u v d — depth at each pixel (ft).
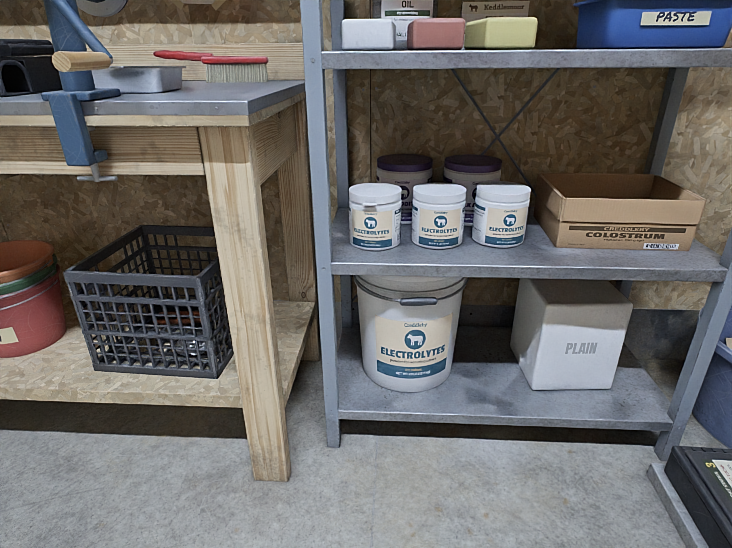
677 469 3.571
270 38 4.143
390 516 3.563
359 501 3.684
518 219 3.528
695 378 3.643
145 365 3.883
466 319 5.256
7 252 4.369
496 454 4.103
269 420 3.569
